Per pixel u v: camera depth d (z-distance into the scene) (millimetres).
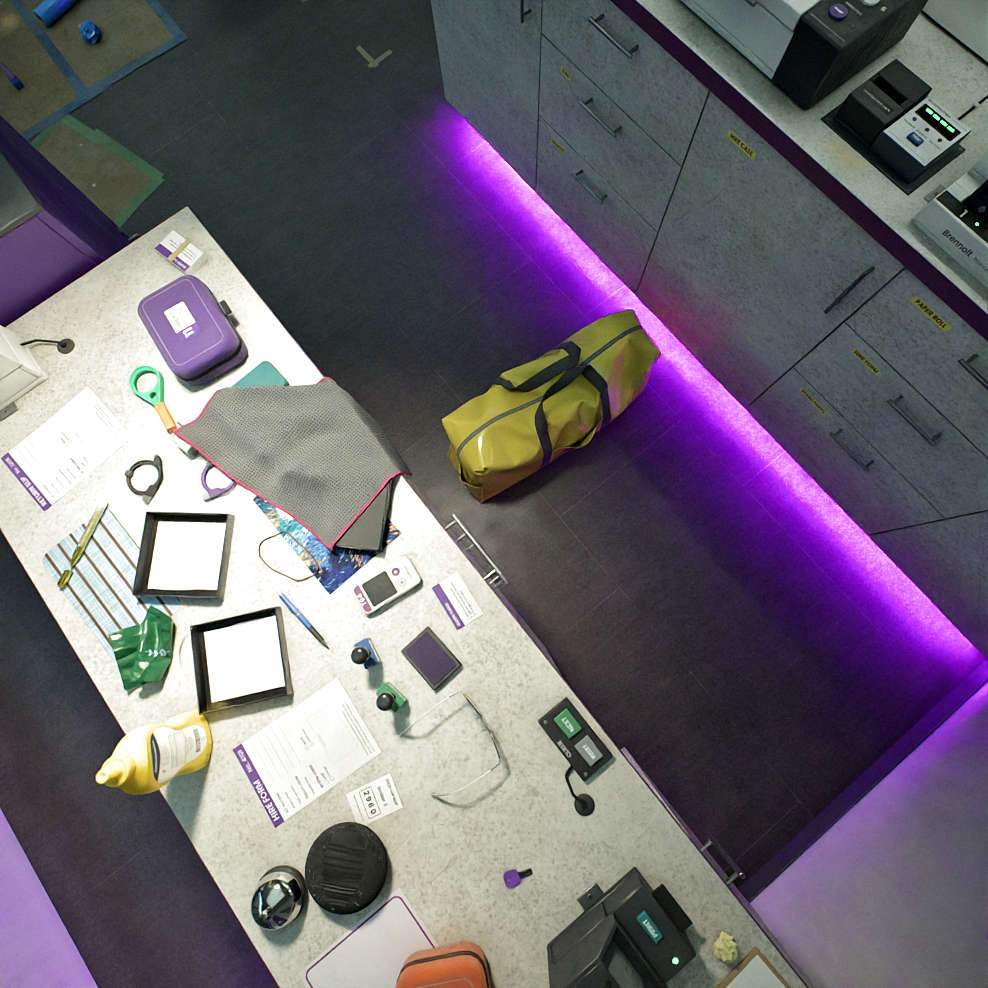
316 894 757
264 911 733
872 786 1561
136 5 2312
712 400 1884
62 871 1653
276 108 2186
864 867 1353
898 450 1342
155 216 2103
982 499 1232
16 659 1784
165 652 851
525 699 833
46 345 979
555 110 1564
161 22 2290
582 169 1641
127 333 978
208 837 808
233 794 819
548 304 1976
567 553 1795
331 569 881
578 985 661
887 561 1757
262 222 2083
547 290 1988
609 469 1847
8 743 1732
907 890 1222
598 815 798
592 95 1404
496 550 1805
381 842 782
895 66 996
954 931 1079
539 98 1588
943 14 1055
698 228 1405
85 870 1651
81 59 2264
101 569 893
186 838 1660
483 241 2036
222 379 955
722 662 1712
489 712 831
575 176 1639
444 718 831
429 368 1941
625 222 1639
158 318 915
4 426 950
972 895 1114
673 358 1919
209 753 825
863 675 1691
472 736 825
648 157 1386
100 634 872
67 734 1732
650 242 1604
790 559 1768
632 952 751
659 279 1687
